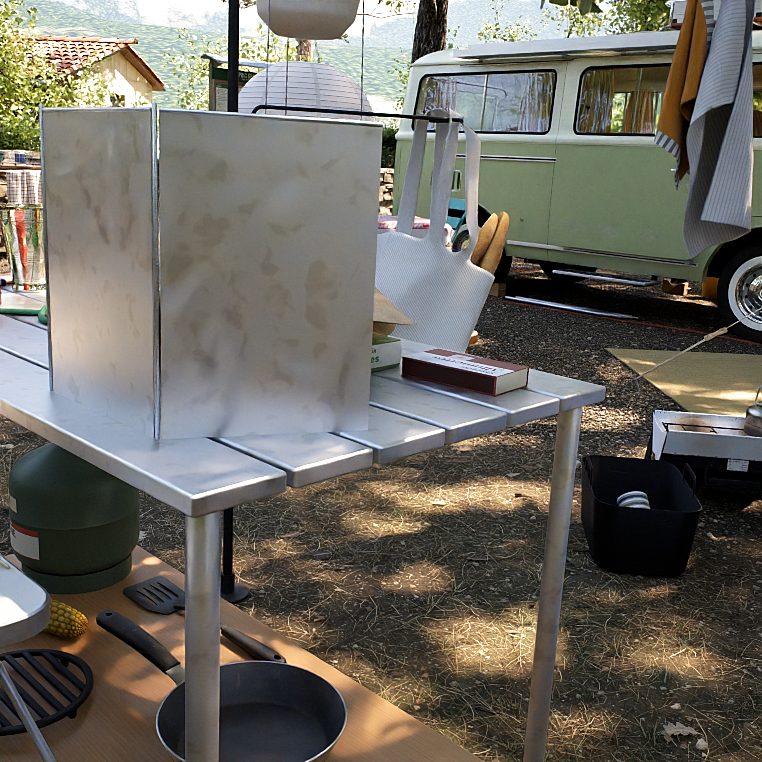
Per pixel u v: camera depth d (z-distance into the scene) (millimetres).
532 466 3056
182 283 644
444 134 2074
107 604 1358
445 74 7065
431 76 7584
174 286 643
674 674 1833
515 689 1750
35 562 1361
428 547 2372
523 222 6694
